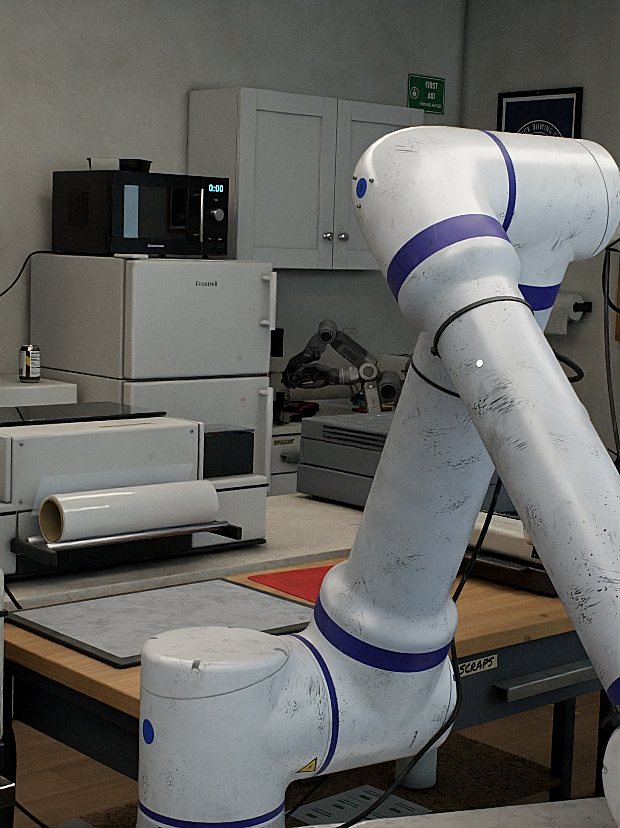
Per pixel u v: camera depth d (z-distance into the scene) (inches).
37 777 160.72
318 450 140.70
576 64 224.16
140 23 199.04
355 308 231.21
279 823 60.88
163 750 59.06
